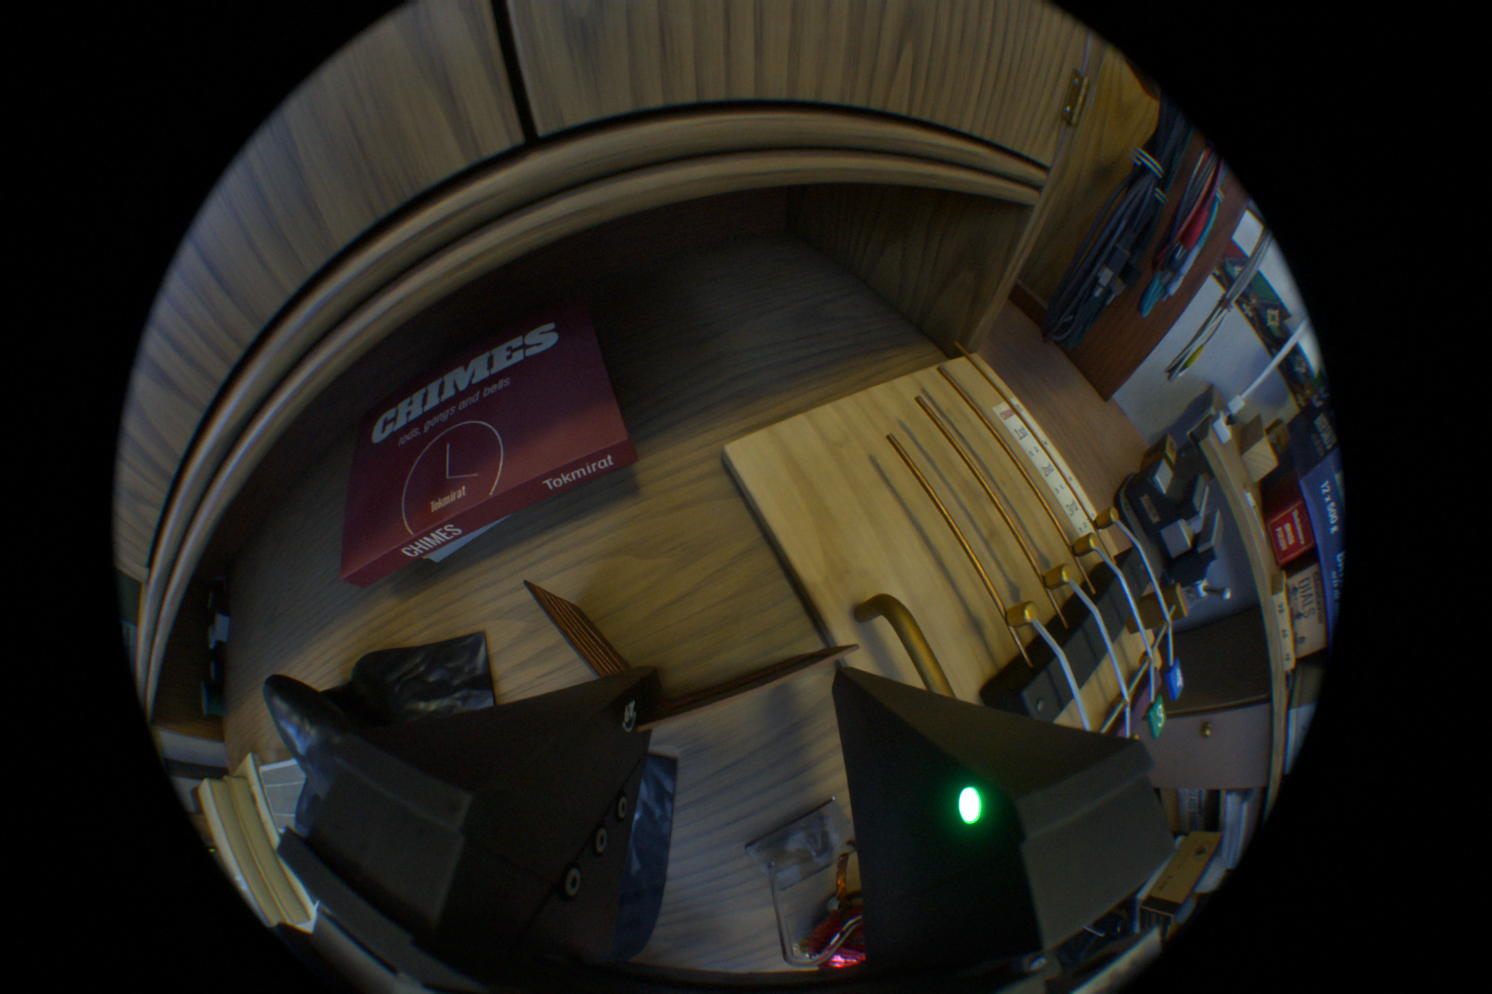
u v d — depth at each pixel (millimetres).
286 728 81
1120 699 100
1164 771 334
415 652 180
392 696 153
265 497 222
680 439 236
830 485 199
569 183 64
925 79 50
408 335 246
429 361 285
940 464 203
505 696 176
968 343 237
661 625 193
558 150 54
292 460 231
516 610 196
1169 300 138
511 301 290
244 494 190
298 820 81
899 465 203
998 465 203
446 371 189
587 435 161
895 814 51
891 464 203
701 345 269
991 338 309
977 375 233
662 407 246
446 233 56
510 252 72
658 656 187
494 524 215
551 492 169
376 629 188
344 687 162
